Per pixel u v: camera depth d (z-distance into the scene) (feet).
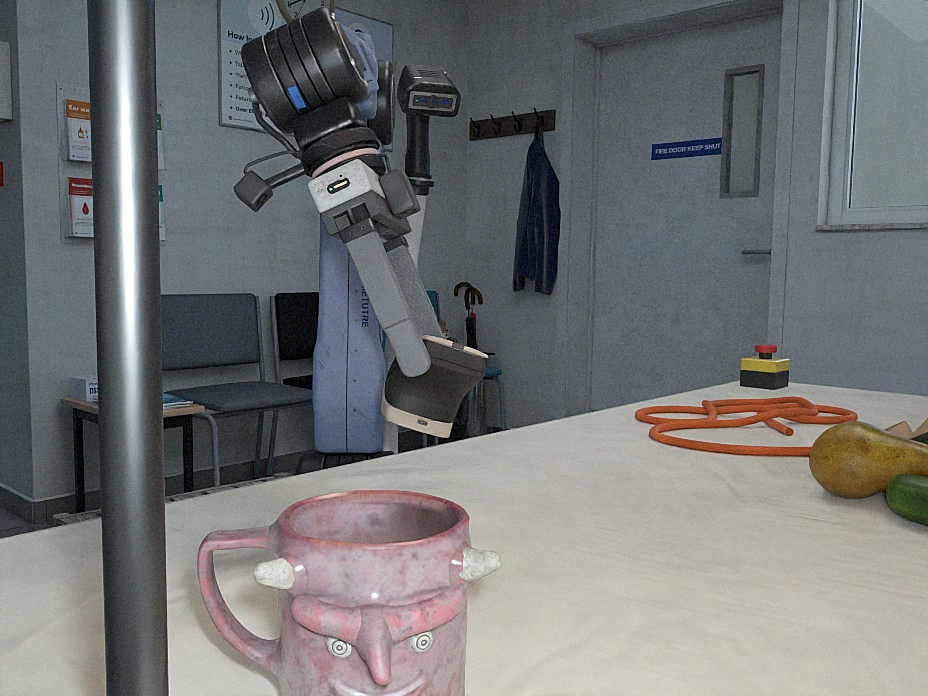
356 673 1.154
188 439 9.170
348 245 2.123
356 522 1.407
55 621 1.638
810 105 10.659
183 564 1.959
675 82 12.637
